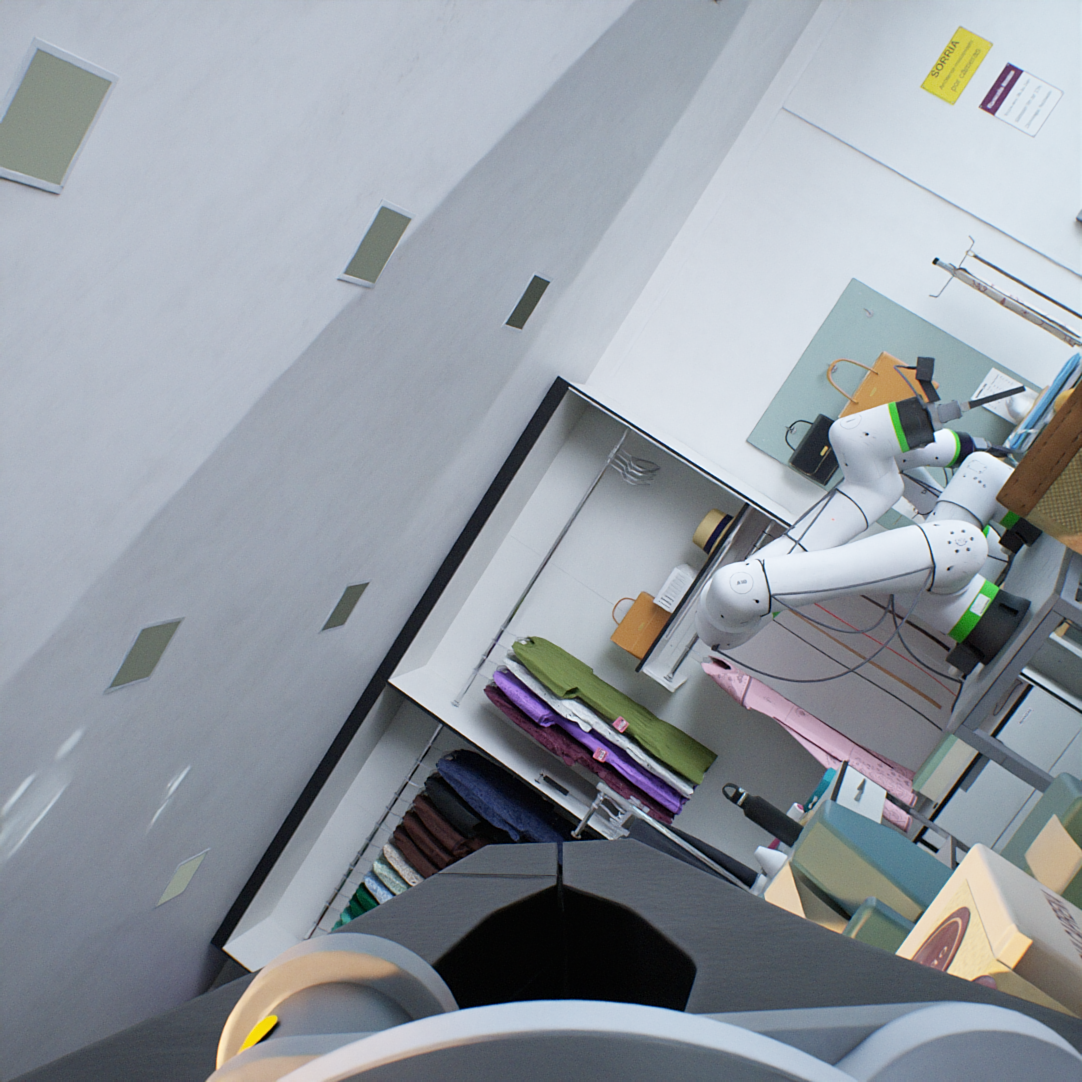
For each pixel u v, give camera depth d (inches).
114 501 123.75
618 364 236.49
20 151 87.18
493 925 5.58
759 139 227.52
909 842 24.39
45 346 101.56
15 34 81.22
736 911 5.40
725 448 232.56
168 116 97.93
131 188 99.19
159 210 103.64
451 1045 2.59
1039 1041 2.75
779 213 227.73
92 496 119.97
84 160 93.05
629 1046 2.52
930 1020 2.84
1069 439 14.14
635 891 5.78
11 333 97.30
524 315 189.51
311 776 238.02
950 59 218.68
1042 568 114.22
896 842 23.71
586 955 5.85
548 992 5.90
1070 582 102.30
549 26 142.40
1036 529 134.33
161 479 128.81
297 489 157.92
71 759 148.78
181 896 214.13
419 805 233.80
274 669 188.18
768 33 209.13
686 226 232.22
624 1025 2.62
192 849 204.67
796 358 228.33
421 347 164.57
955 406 105.05
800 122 225.91
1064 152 214.81
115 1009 219.94
